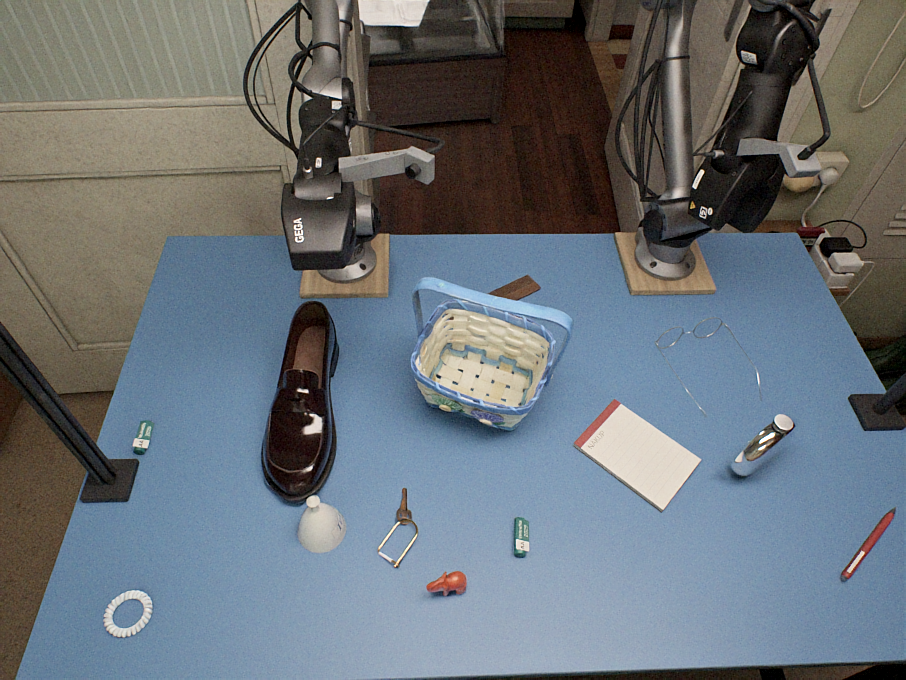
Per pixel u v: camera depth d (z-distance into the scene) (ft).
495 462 3.007
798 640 2.551
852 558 2.748
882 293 6.206
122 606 2.562
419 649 2.492
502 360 3.261
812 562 2.750
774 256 3.939
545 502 2.888
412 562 2.703
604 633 2.547
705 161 3.029
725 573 2.710
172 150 4.327
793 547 2.789
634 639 2.537
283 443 2.868
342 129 2.803
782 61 2.616
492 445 3.063
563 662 2.477
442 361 3.300
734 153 2.855
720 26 5.151
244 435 3.060
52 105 4.014
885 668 3.162
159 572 2.649
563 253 3.905
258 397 3.197
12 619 4.987
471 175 8.627
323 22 3.057
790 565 2.739
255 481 2.914
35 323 5.468
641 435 3.087
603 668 2.468
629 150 7.879
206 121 4.188
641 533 2.810
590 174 8.711
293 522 2.798
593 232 7.978
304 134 2.767
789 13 2.582
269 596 2.601
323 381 3.011
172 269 3.732
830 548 2.791
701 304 3.672
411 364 2.861
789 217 5.422
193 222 4.878
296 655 2.467
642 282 3.705
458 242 3.941
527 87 10.057
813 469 3.030
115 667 2.425
